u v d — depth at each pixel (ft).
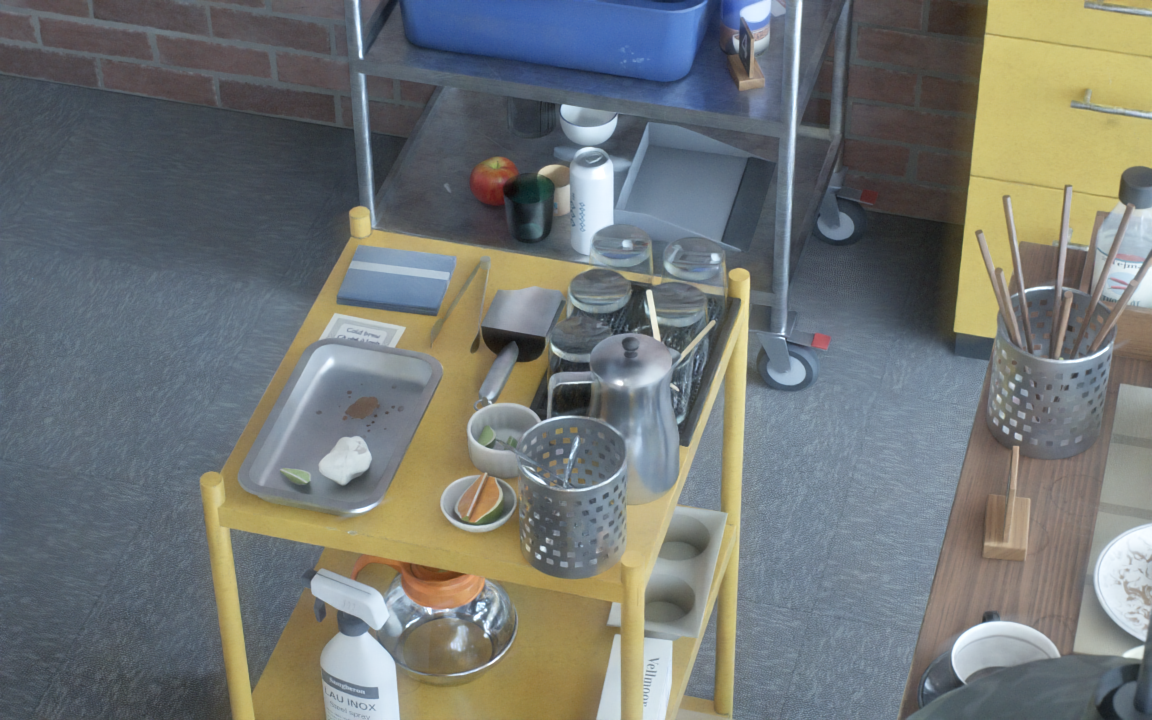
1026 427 8.791
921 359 14.308
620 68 13.290
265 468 9.598
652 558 9.307
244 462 9.506
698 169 14.480
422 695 10.383
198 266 14.989
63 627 12.938
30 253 15.099
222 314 14.674
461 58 13.479
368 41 13.567
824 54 13.449
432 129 14.810
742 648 12.769
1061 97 12.839
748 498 13.533
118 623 12.953
